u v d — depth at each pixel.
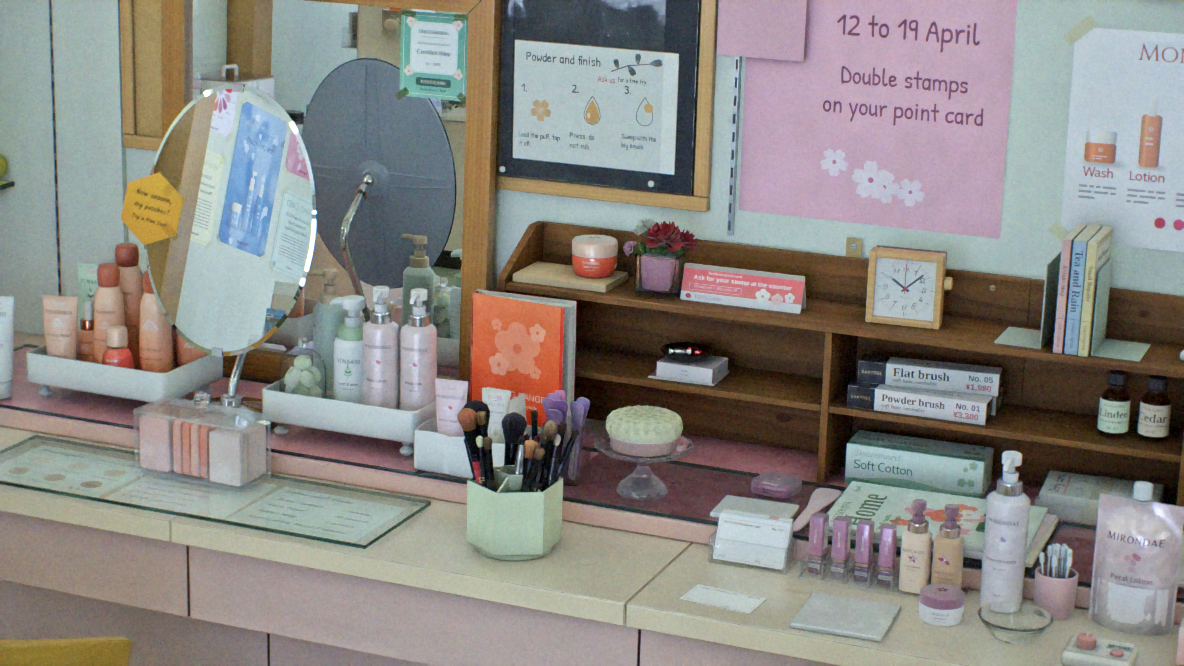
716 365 3.097
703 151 3.134
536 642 2.766
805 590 2.734
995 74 2.968
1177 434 2.932
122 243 3.327
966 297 3.034
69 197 3.565
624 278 3.177
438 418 3.022
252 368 3.437
